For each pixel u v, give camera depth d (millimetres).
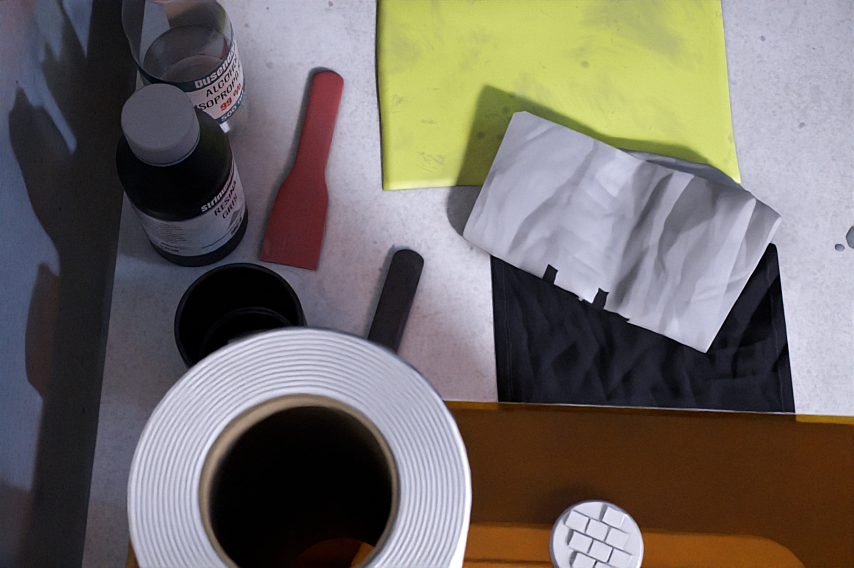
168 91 905
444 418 341
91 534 987
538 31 1103
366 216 1059
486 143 1075
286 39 1106
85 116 1141
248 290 988
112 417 1013
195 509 335
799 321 1029
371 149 1076
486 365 1021
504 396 1013
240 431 348
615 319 1030
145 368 1024
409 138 1077
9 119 944
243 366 345
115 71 1238
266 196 1065
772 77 1091
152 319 1036
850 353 1021
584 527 516
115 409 1015
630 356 1021
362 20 1111
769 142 1073
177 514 334
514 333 1028
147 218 970
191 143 909
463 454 338
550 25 1105
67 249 1101
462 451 339
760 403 1009
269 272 944
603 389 1014
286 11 1114
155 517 334
